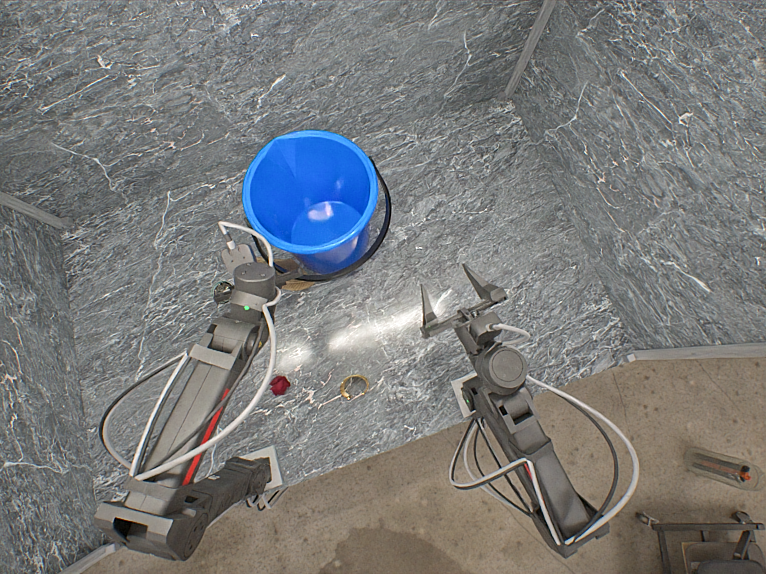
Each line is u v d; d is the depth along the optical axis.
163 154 0.834
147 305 0.889
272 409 0.834
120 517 0.375
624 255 0.809
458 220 0.951
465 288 0.907
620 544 1.462
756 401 1.600
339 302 0.896
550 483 0.557
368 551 1.448
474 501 1.494
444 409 0.838
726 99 0.520
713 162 0.565
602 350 0.874
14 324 0.734
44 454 0.708
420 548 1.452
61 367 0.808
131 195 0.930
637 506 1.495
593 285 0.912
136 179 0.881
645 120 0.654
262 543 1.451
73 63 0.586
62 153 0.741
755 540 1.376
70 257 0.917
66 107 0.652
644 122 0.657
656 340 0.797
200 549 1.444
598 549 1.457
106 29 0.555
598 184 0.817
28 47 0.544
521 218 0.954
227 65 0.677
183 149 0.839
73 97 0.639
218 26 0.606
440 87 0.927
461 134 1.013
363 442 0.819
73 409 0.804
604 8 0.663
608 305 0.900
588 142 0.806
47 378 0.766
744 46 0.481
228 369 0.468
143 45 0.595
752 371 1.631
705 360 1.641
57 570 0.663
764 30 0.456
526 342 0.876
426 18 0.722
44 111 0.645
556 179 0.958
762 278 0.549
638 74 0.639
